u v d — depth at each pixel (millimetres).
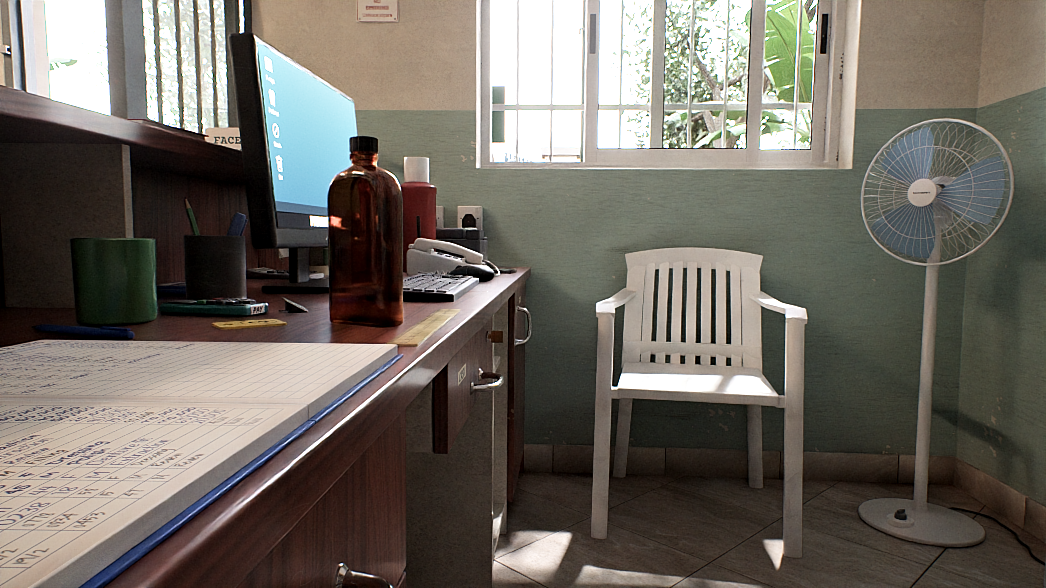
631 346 2327
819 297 2395
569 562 1797
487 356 1242
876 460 2419
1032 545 1945
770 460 2439
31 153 917
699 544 1912
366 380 469
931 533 1959
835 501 2241
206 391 393
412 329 726
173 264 1327
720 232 2394
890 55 2317
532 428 2487
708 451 2448
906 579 1736
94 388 400
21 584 177
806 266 2388
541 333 2457
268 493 278
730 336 2422
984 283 2264
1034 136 2040
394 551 570
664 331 2326
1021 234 2088
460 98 2403
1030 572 1787
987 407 2241
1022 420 2074
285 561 346
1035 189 2031
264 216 1058
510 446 1943
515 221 2428
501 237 2436
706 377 2089
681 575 1735
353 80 2418
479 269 1553
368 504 492
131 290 755
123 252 746
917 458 2060
